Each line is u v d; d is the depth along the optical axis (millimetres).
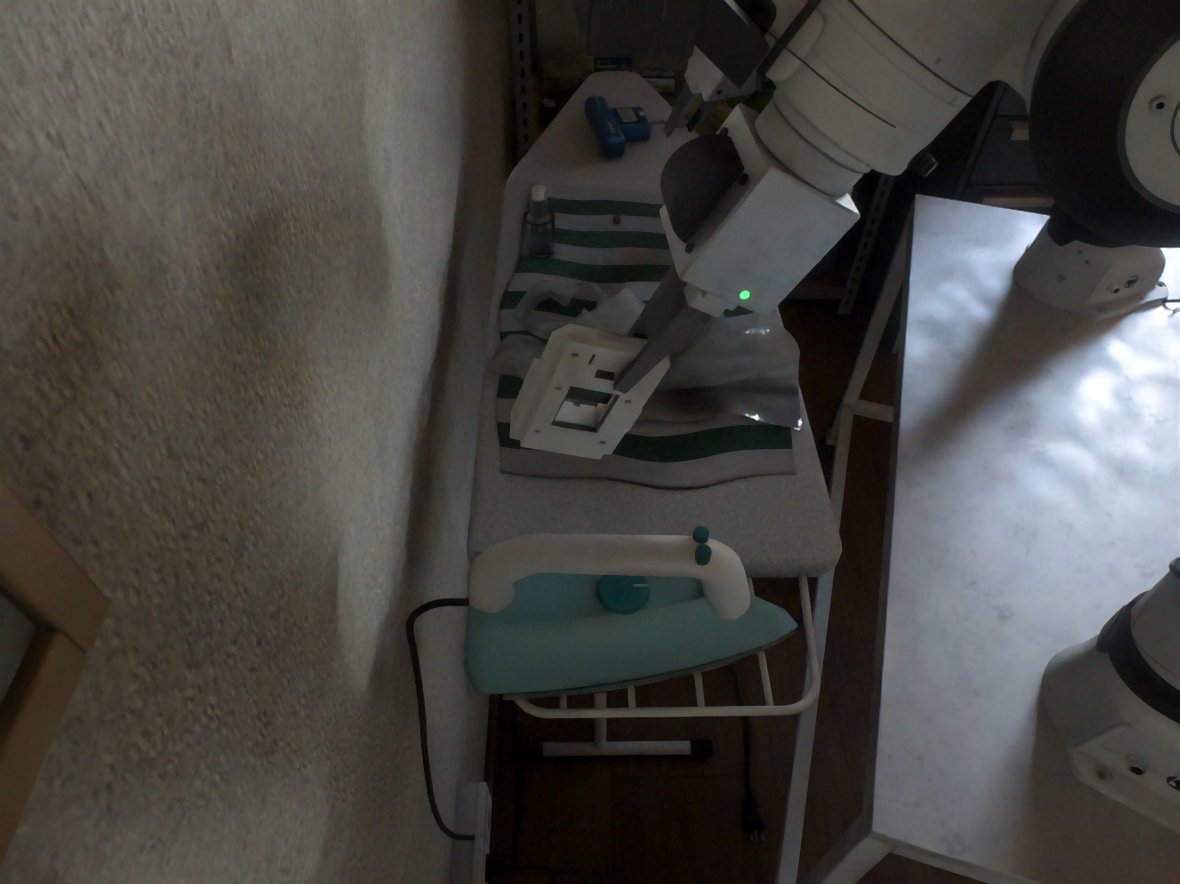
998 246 1316
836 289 2227
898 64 343
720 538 740
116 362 281
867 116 358
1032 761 769
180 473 326
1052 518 957
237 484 381
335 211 543
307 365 483
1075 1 302
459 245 1141
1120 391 1098
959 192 1795
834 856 842
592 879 1341
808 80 363
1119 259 1150
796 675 1581
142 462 297
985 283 1252
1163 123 253
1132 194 270
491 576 593
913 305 1215
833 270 2273
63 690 219
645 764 1466
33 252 238
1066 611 875
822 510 761
